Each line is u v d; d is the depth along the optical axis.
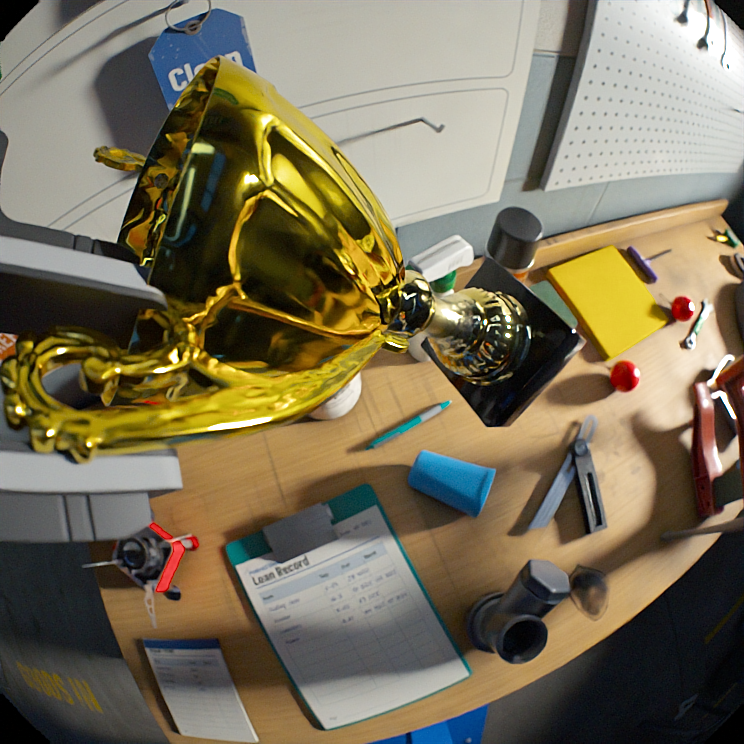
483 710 0.914
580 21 0.243
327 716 0.371
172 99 0.204
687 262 0.661
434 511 0.497
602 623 0.407
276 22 0.195
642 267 0.639
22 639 0.894
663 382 0.552
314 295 0.092
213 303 0.071
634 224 0.629
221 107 0.060
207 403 0.060
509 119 0.353
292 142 0.076
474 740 0.854
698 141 0.447
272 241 0.076
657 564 0.432
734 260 0.644
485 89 0.309
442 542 0.479
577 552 0.458
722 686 0.593
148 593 0.387
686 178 0.579
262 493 0.514
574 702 0.884
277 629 0.430
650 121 0.390
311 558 0.471
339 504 0.502
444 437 0.537
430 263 0.390
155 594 0.448
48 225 0.245
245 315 0.080
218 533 0.490
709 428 0.468
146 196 0.131
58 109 0.163
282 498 0.510
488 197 0.464
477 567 0.462
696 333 0.580
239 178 0.065
